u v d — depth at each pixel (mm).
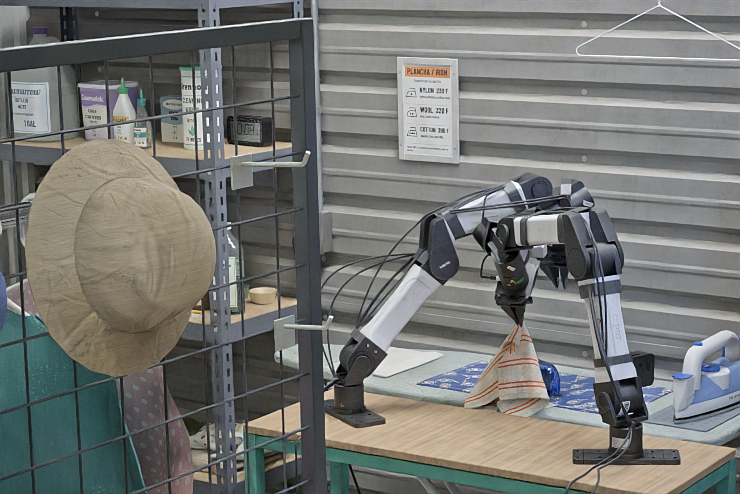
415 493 4612
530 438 3600
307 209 2437
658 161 4079
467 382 4073
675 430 3673
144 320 1999
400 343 4563
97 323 1999
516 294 3759
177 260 1977
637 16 3882
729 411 3785
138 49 2155
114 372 2041
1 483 2495
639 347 4160
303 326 2405
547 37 4173
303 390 2492
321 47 4561
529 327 4328
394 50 4429
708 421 3716
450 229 3750
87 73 5079
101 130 4708
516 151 4293
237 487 4513
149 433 2429
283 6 4612
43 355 2393
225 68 4770
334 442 3621
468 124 4338
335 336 4683
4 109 5119
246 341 4866
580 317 4241
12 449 2468
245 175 2333
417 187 4456
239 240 2348
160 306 1982
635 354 3985
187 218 1997
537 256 3804
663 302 4128
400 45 4418
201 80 4319
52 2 4573
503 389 3844
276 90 4669
